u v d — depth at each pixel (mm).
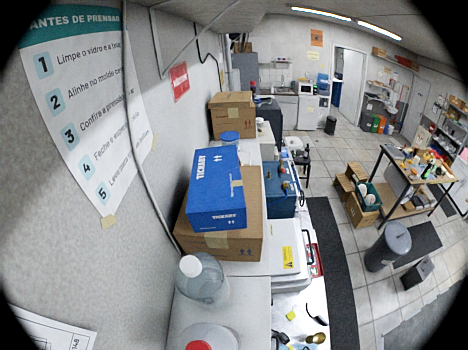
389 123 3688
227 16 505
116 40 177
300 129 3782
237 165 426
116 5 143
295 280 712
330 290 1412
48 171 111
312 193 2448
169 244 413
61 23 73
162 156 401
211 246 400
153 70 320
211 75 960
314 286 820
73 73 122
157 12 269
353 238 1806
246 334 301
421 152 1414
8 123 56
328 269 1598
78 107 145
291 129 3868
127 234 253
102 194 200
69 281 116
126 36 189
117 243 223
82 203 162
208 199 356
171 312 347
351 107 3980
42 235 95
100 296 158
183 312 349
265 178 1071
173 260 424
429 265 912
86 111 160
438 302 699
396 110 3075
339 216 2087
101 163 199
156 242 350
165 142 415
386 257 1168
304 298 779
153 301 290
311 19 2395
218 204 344
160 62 338
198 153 480
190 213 335
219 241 379
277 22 2591
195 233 380
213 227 369
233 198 352
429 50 1183
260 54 2936
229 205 340
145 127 318
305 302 760
